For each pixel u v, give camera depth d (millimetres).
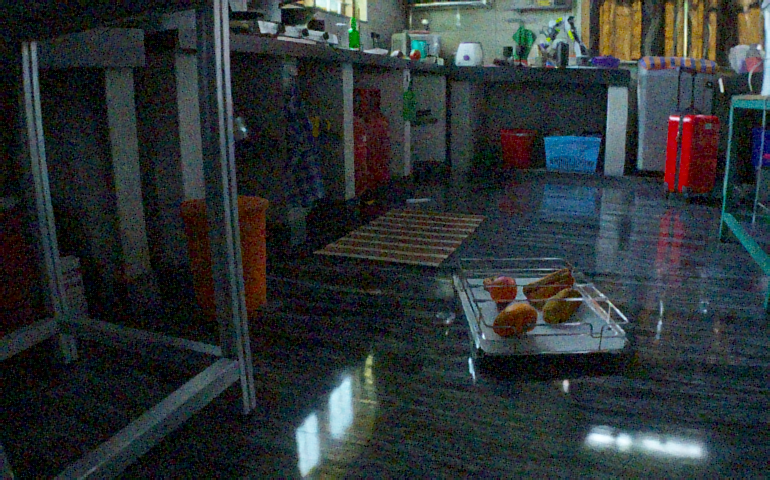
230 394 1031
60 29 964
